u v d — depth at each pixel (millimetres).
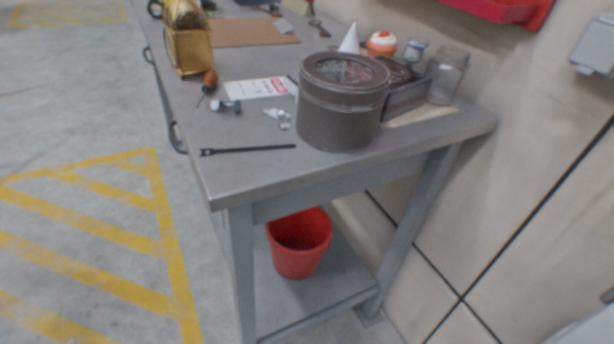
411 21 783
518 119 611
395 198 1007
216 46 800
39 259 1307
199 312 1193
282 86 668
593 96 500
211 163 469
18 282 1229
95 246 1371
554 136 563
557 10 515
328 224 1005
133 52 2906
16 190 1575
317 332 1169
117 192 1613
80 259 1320
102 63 2693
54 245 1360
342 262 1122
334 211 1418
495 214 704
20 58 2653
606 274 542
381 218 1103
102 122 2056
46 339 1087
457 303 767
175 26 593
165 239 1423
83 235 1408
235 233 531
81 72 2546
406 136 561
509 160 646
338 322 1202
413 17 774
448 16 690
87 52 2835
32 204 1517
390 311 1198
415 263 996
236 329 1156
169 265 1329
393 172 703
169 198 1608
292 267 985
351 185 661
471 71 673
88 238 1398
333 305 1013
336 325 1193
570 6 499
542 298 654
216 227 1197
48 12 3545
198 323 1163
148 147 1899
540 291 654
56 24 3290
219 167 464
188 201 1602
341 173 508
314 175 481
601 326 332
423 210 815
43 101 2191
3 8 3537
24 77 2420
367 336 1171
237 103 563
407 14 788
